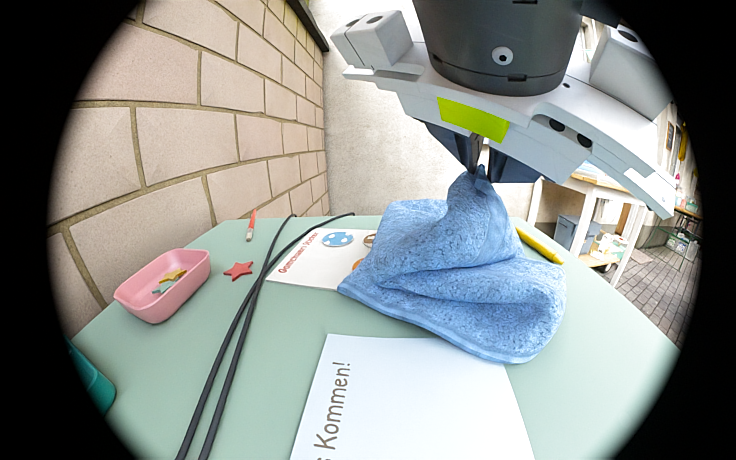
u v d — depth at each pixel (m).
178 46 0.143
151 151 0.163
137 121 0.128
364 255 0.206
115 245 0.119
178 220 0.230
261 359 0.095
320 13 0.751
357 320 0.130
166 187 0.202
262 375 0.085
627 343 0.063
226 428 0.052
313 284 0.162
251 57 0.337
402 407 0.072
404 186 1.209
